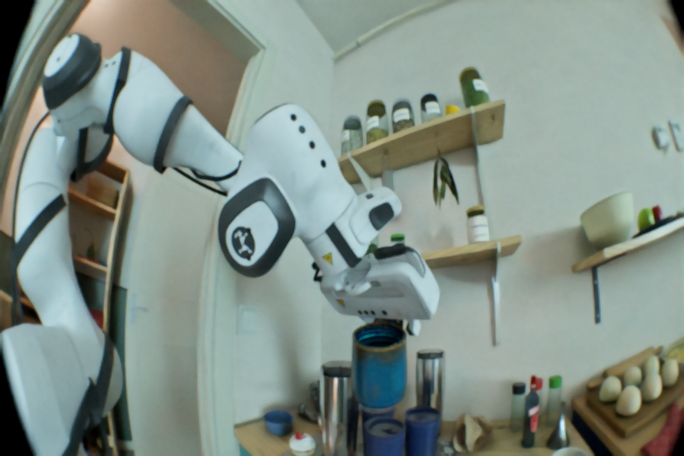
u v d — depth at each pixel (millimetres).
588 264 341
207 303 541
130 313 930
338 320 908
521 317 527
